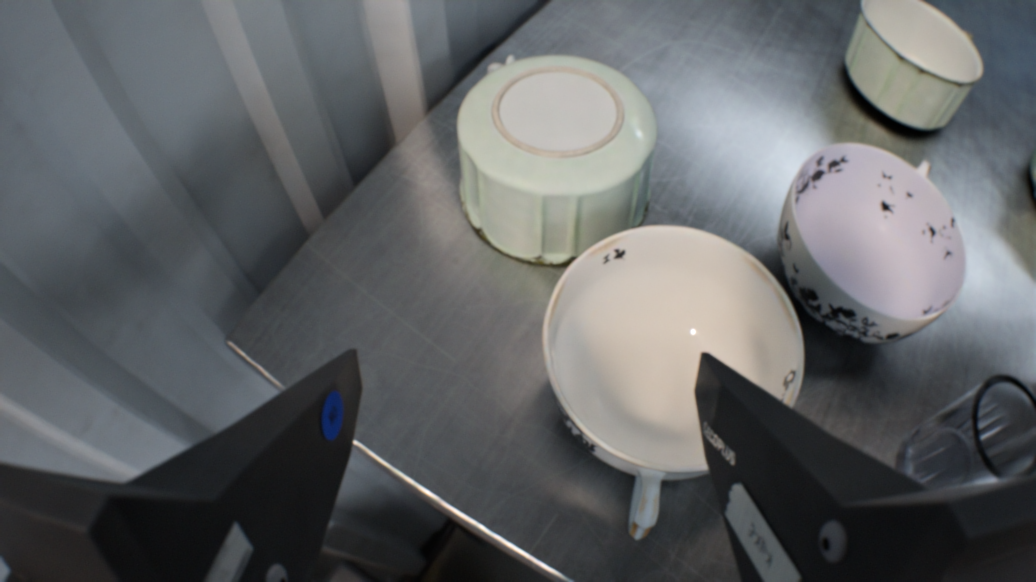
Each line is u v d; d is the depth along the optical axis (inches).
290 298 11.05
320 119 11.66
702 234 9.19
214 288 11.11
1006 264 11.50
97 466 9.85
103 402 8.64
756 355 9.55
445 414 10.02
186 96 8.54
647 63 14.16
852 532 2.66
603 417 9.64
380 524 28.79
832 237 11.42
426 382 10.29
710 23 15.10
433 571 40.60
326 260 11.45
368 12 11.35
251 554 3.08
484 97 10.56
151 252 9.12
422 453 9.70
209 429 13.15
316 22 10.36
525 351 10.57
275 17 9.08
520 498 9.36
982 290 11.15
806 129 13.23
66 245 7.50
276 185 11.81
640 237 9.30
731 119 13.28
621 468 8.29
